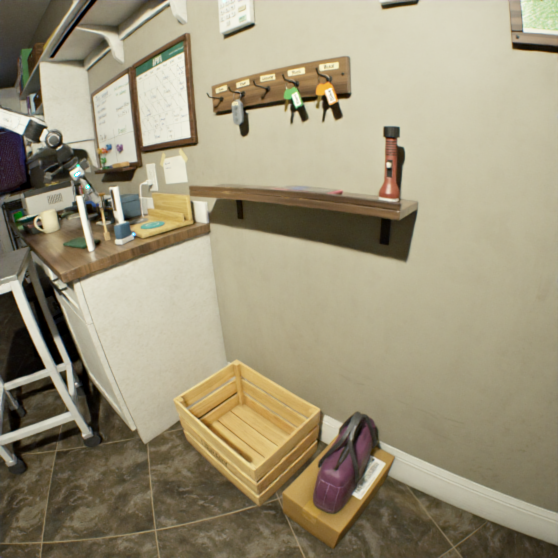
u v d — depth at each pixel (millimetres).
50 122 1269
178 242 997
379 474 780
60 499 816
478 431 650
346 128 625
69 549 656
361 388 876
